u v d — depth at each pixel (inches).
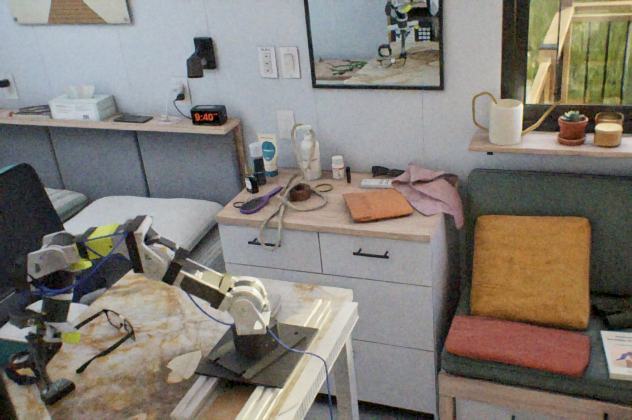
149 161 116.87
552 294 89.22
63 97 116.73
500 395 87.12
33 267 56.64
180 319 69.65
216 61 107.00
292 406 57.13
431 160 101.60
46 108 118.06
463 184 101.47
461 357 87.36
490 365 86.09
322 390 104.60
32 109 120.92
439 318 95.77
